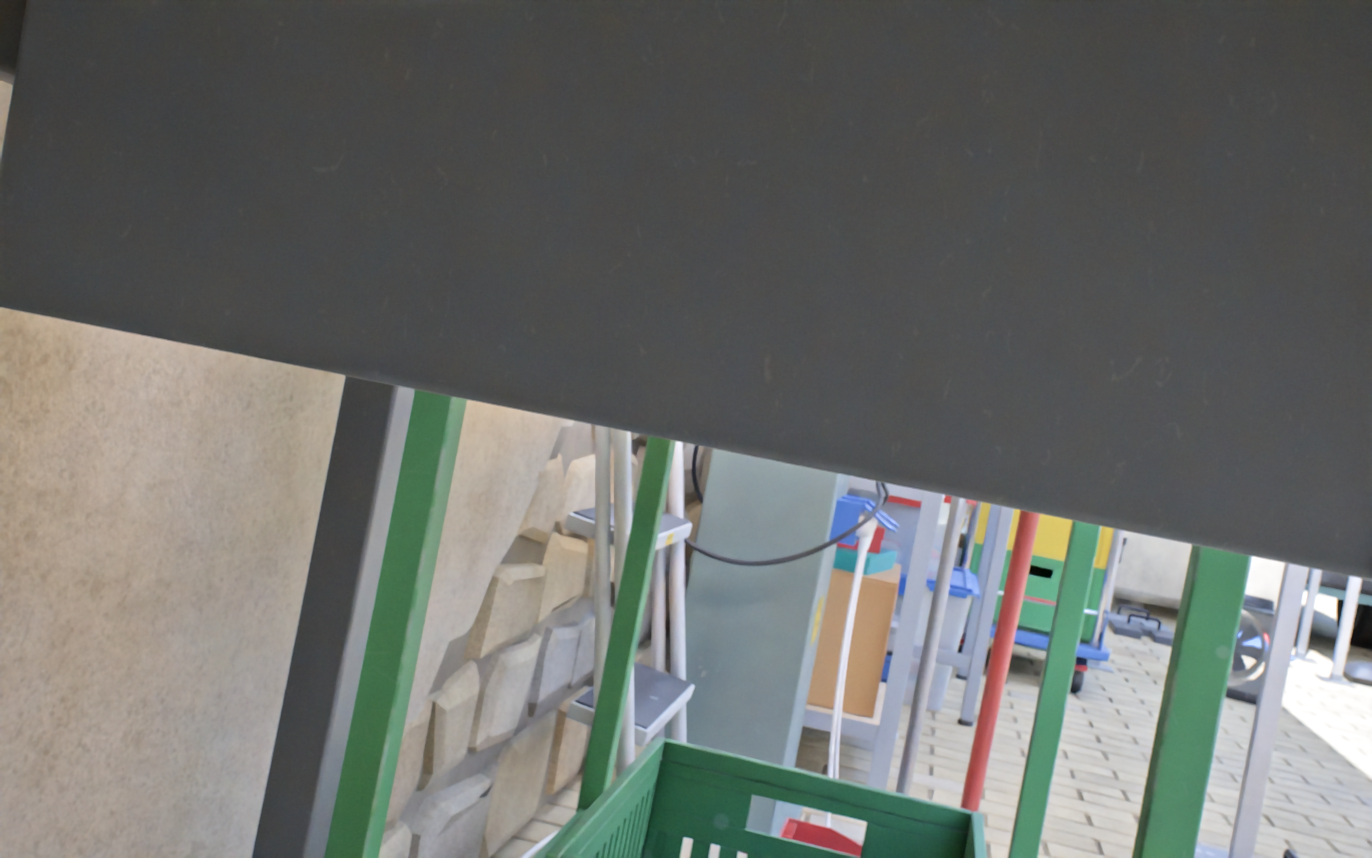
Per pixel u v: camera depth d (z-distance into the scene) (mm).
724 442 281
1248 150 266
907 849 1392
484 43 289
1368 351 263
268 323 296
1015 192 272
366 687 1001
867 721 2817
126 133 301
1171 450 268
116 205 301
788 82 279
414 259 291
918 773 3079
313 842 828
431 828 1723
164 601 1016
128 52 301
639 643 2929
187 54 299
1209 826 3133
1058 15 271
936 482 275
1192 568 923
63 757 929
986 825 2793
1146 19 269
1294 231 265
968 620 4338
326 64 294
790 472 2393
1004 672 1907
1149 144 269
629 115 284
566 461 2080
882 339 276
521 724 2122
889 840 1395
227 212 297
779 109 280
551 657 2154
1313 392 264
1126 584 6822
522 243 288
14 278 305
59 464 857
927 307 275
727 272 281
